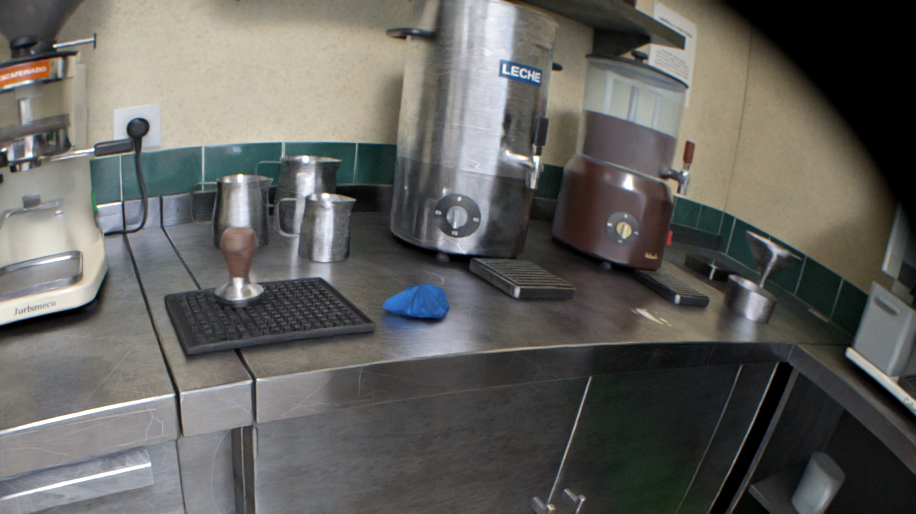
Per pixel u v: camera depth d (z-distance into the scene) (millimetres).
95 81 710
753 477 1104
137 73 730
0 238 636
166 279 709
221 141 881
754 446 1098
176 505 593
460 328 630
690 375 804
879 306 703
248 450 606
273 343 568
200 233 891
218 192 766
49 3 432
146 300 656
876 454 1101
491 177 723
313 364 538
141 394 485
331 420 600
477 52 590
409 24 633
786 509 1063
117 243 854
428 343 591
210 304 624
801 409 1019
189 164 888
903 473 1013
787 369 953
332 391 552
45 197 614
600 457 840
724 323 828
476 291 735
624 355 679
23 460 464
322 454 626
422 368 574
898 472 1030
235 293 605
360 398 570
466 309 678
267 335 559
